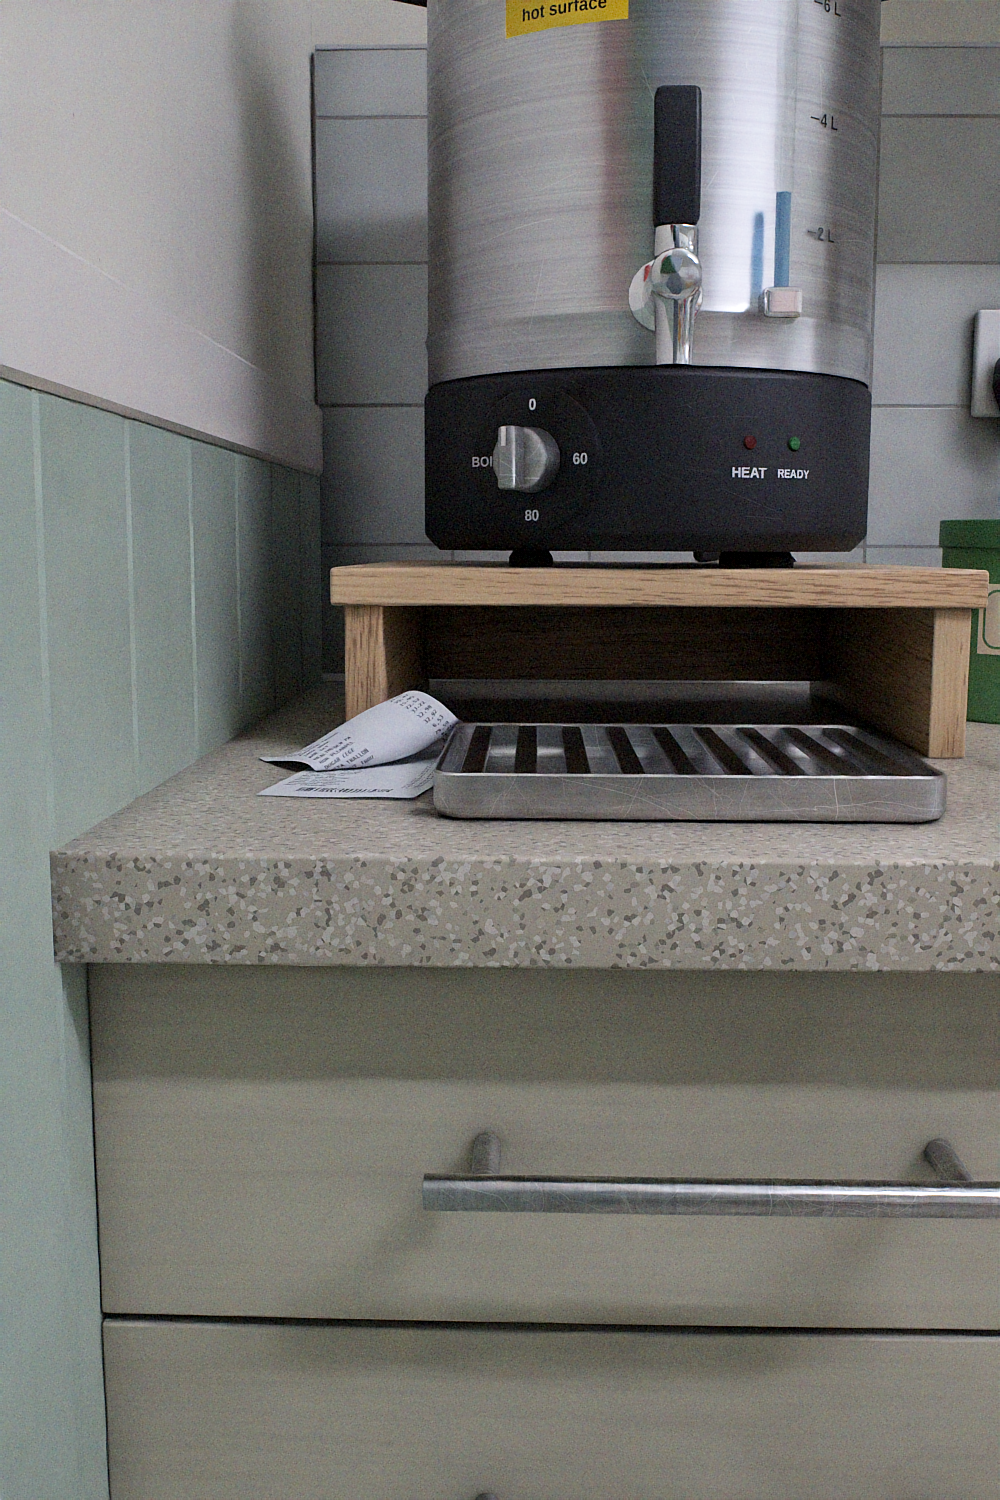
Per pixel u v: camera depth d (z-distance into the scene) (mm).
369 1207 507
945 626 665
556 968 465
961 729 672
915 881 456
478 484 675
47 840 459
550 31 631
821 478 669
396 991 496
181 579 630
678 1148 501
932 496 1016
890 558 1023
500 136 653
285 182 900
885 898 458
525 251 651
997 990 489
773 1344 510
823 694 921
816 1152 499
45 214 463
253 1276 513
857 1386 511
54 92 469
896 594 659
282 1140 505
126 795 548
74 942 468
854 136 665
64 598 474
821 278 657
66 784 477
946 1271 504
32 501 443
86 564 497
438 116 695
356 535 1033
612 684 1028
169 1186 509
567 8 626
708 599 662
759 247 637
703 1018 494
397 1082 501
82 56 498
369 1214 508
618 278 635
